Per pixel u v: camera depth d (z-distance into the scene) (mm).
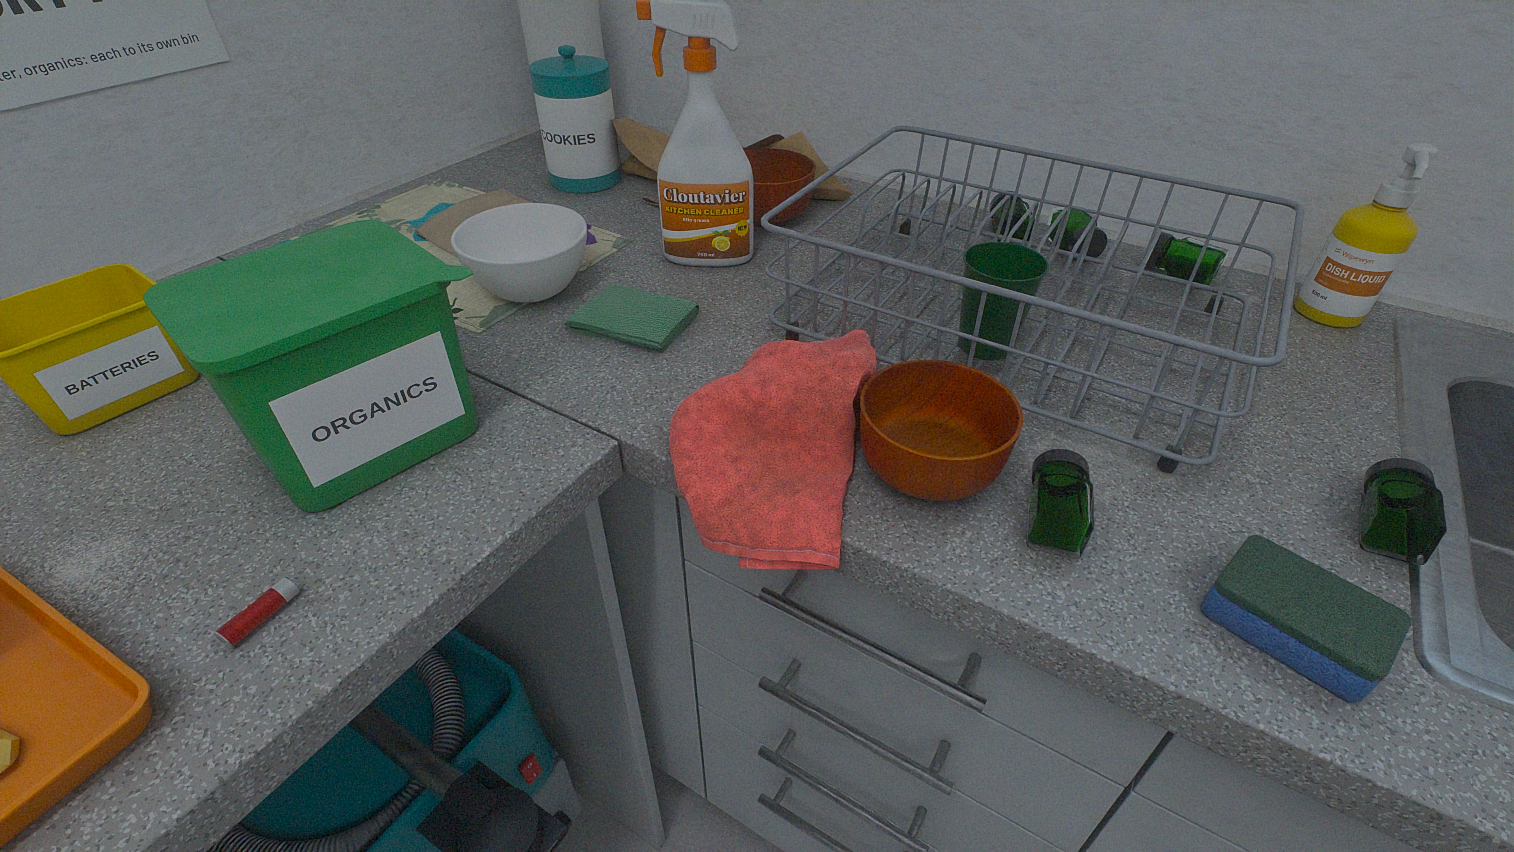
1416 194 684
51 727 422
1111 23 799
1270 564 479
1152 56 796
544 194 1007
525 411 647
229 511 555
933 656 622
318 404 507
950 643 600
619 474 637
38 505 558
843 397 558
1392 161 738
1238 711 435
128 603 491
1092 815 626
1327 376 693
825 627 608
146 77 760
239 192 873
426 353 549
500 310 774
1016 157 929
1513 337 739
